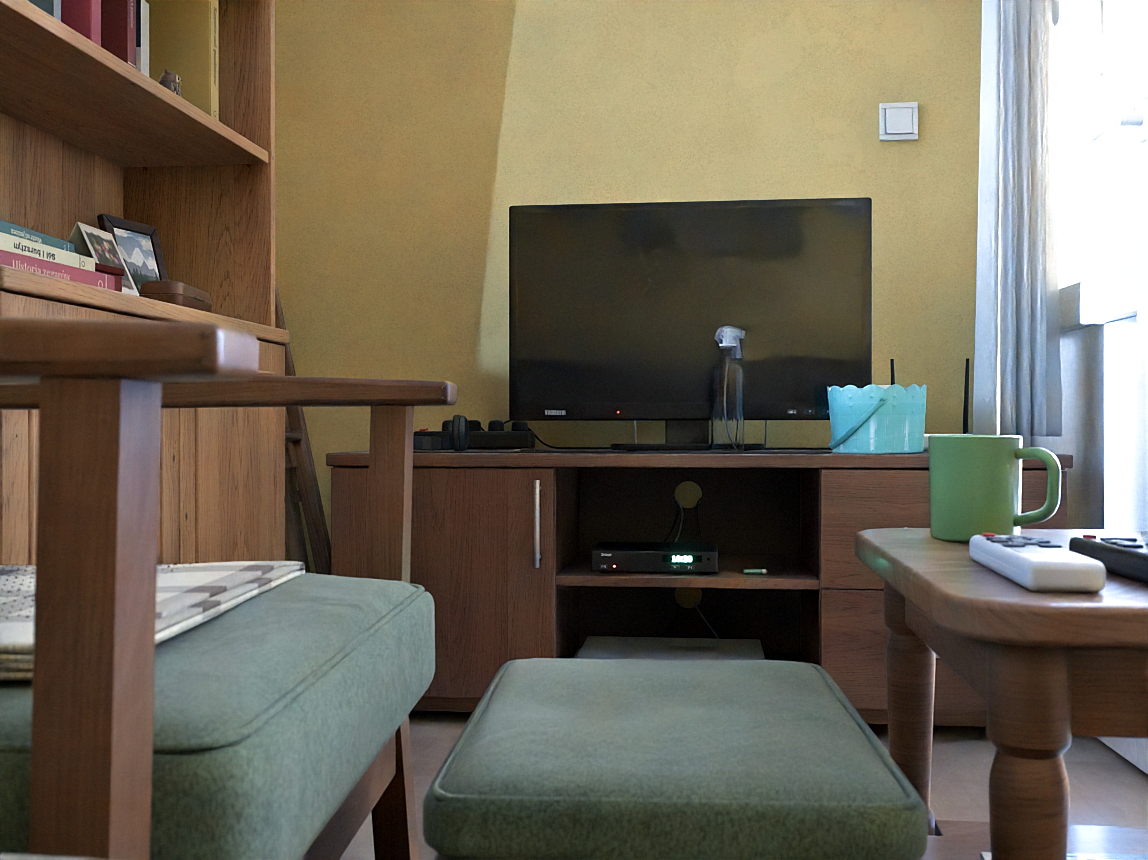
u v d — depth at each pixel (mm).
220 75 1947
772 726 712
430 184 2558
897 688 1081
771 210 2233
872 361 2447
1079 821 1599
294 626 744
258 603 811
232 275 1946
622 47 2508
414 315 2563
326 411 2587
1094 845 1043
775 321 2232
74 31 1337
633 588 2448
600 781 623
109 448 456
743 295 2239
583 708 768
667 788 616
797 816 595
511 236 2291
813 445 2462
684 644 2236
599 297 2272
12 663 573
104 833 457
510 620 2065
